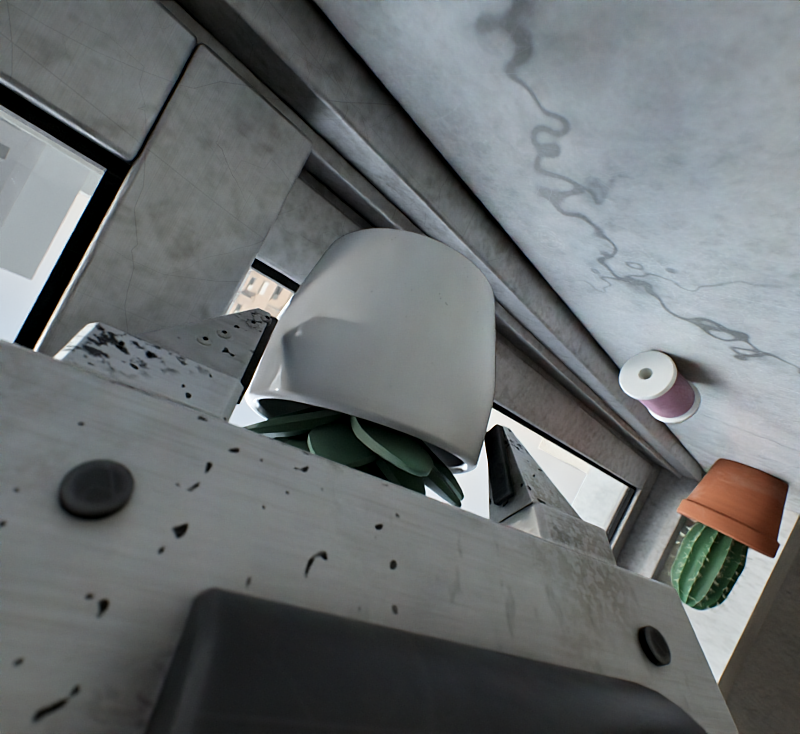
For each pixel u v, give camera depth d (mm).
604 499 664
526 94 104
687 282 148
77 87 97
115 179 111
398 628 50
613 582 79
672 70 81
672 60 80
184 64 108
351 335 95
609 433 440
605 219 137
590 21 80
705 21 71
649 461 583
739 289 138
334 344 95
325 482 58
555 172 126
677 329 188
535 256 187
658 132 96
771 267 120
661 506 581
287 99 131
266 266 177
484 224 175
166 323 122
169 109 108
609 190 123
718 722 71
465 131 129
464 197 164
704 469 533
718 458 422
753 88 77
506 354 288
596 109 98
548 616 65
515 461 113
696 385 247
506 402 305
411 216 172
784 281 123
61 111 96
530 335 254
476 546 66
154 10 101
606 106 96
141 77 103
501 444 118
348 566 52
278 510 52
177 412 52
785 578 902
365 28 109
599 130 104
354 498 59
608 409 358
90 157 107
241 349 83
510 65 98
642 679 67
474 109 118
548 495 108
